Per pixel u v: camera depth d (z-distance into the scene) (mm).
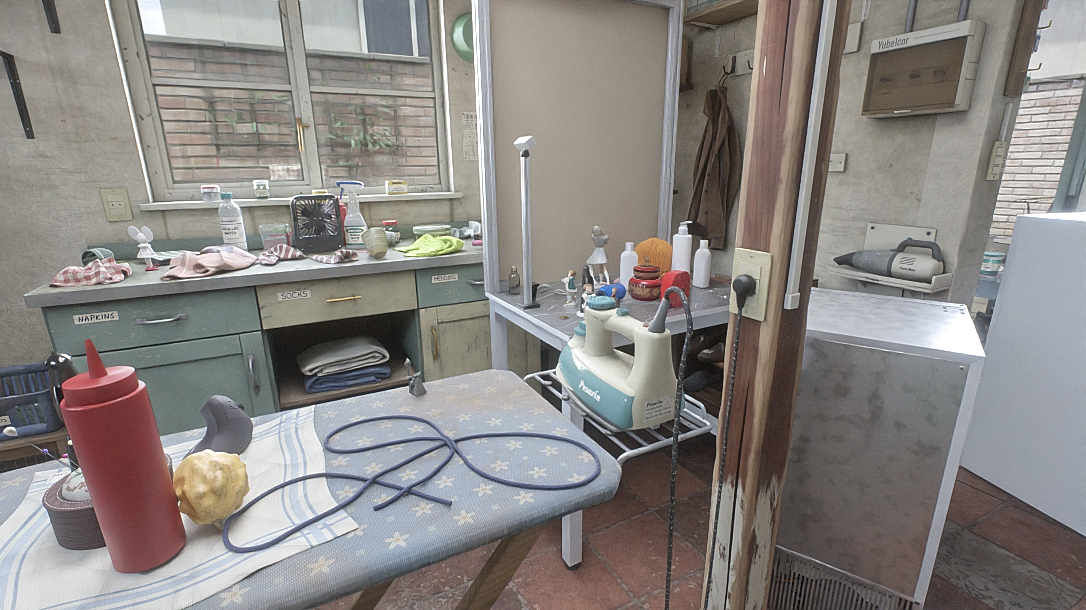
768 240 827
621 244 2069
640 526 1753
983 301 4493
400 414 719
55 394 532
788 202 792
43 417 1691
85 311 1436
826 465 1192
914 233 1831
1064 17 5599
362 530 490
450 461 603
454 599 1465
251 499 537
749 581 1009
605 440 2300
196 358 1592
